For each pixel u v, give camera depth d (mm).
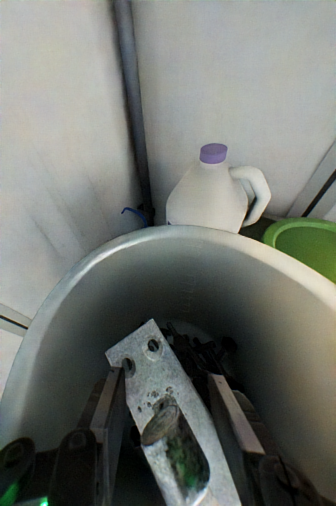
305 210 369
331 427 147
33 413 141
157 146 531
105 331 271
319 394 158
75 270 201
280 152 339
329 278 254
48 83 332
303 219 320
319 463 152
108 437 63
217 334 313
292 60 263
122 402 87
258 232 445
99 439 62
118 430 76
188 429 70
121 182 588
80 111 396
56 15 302
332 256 272
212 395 83
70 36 328
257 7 255
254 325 223
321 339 150
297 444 177
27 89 313
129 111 449
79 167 451
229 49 301
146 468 247
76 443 56
